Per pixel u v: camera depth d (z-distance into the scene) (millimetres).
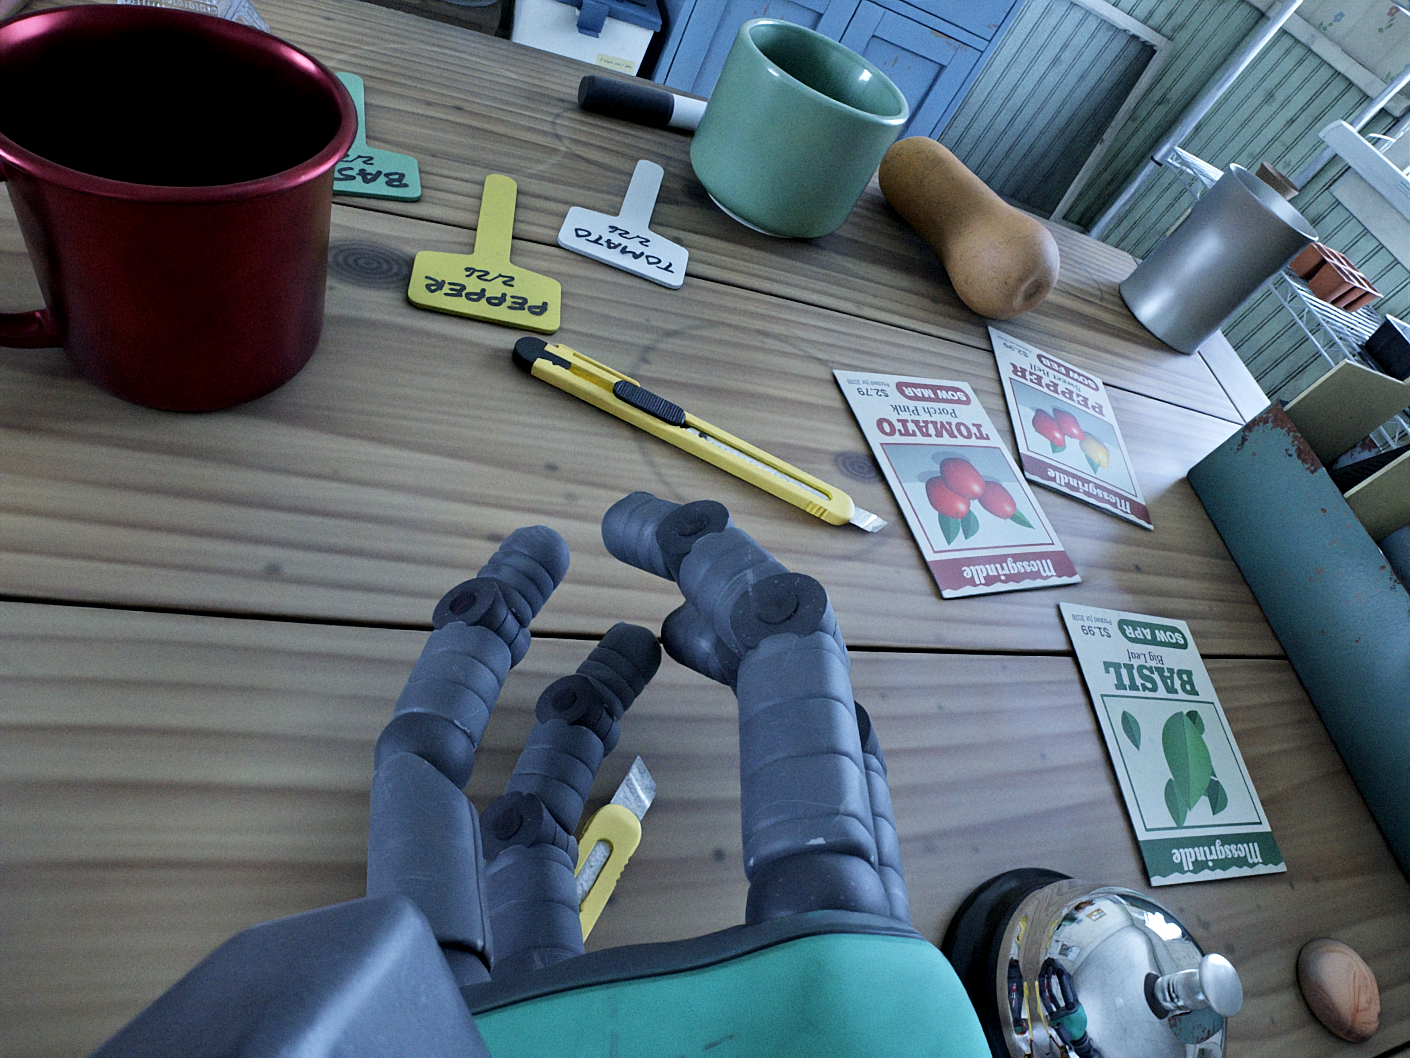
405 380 253
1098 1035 171
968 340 412
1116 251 602
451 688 152
